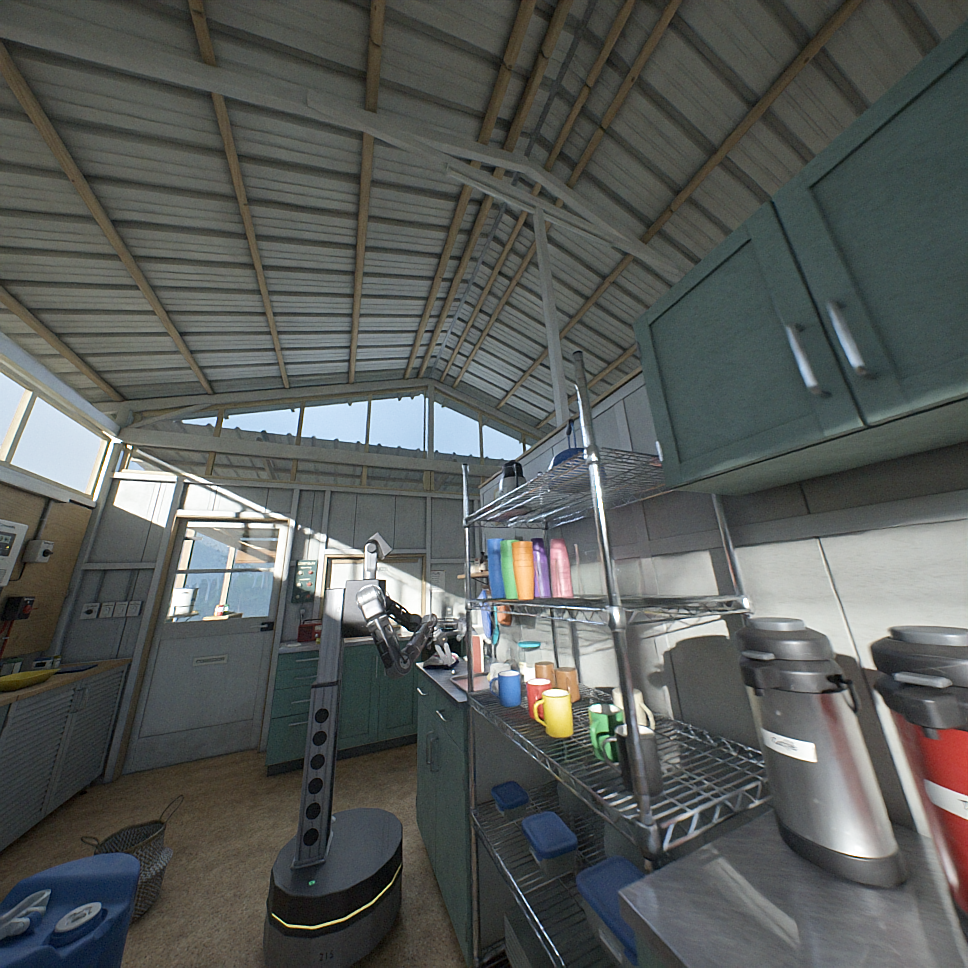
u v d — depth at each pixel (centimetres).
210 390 356.7
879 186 50.0
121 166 180.2
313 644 291.5
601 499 73.6
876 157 50.5
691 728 92.7
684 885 50.2
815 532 74.8
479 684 156.3
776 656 59.5
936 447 58.9
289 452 376.7
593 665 135.0
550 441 176.0
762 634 62.3
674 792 100.1
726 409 67.8
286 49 162.9
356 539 383.2
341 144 201.9
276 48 161.6
